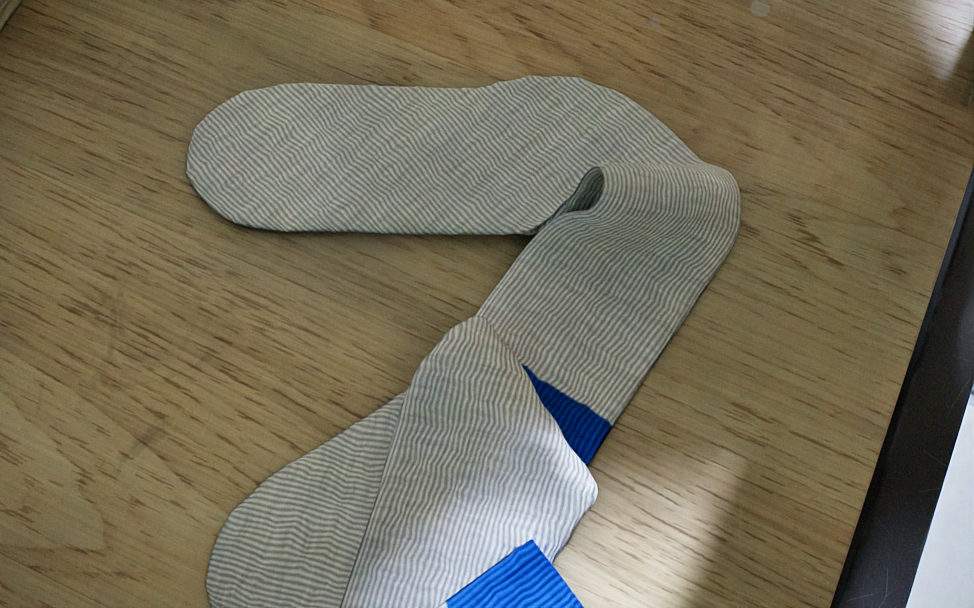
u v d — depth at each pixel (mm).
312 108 425
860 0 447
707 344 393
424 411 371
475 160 417
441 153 417
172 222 413
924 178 417
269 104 426
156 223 413
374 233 411
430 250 408
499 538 360
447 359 370
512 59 438
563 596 356
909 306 398
